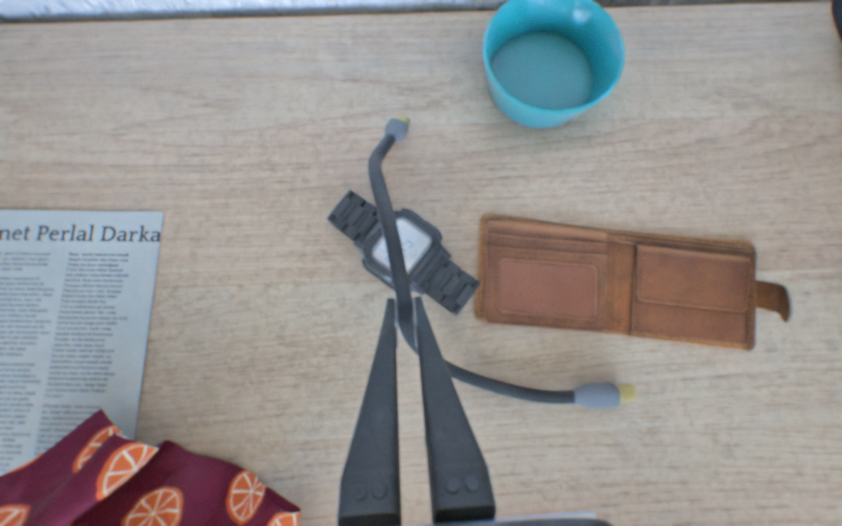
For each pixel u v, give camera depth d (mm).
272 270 251
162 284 250
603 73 257
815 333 242
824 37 278
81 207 259
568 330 240
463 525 106
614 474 229
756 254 248
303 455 231
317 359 241
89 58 278
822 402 235
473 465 124
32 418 235
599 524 107
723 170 261
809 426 233
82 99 273
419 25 282
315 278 250
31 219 257
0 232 255
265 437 233
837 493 226
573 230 250
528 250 247
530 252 247
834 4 248
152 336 244
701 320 240
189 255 253
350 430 234
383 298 247
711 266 244
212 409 236
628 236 251
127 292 248
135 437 234
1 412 236
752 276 245
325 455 231
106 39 281
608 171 261
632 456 230
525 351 241
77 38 281
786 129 266
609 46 252
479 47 278
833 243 252
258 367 240
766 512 225
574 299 242
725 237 253
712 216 256
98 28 282
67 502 171
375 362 162
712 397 236
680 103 270
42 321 245
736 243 251
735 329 239
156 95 273
